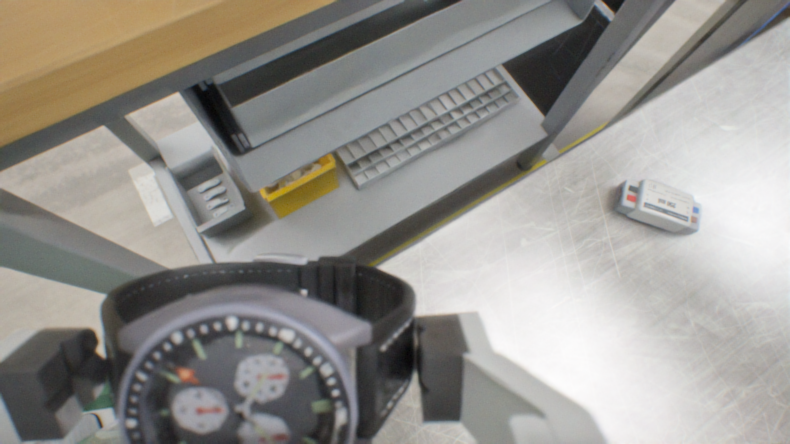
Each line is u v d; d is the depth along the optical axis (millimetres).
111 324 89
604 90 1312
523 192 350
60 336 92
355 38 533
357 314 136
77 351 93
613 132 373
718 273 336
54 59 206
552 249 335
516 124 1023
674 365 311
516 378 77
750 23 545
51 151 1152
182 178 895
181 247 1086
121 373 78
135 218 1104
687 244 342
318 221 918
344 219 923
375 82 505
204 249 901
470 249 332
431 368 86
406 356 98
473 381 83
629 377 307
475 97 1017
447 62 545
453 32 508
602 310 321
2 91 201
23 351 87
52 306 1023
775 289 334
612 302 324
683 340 317
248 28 249
